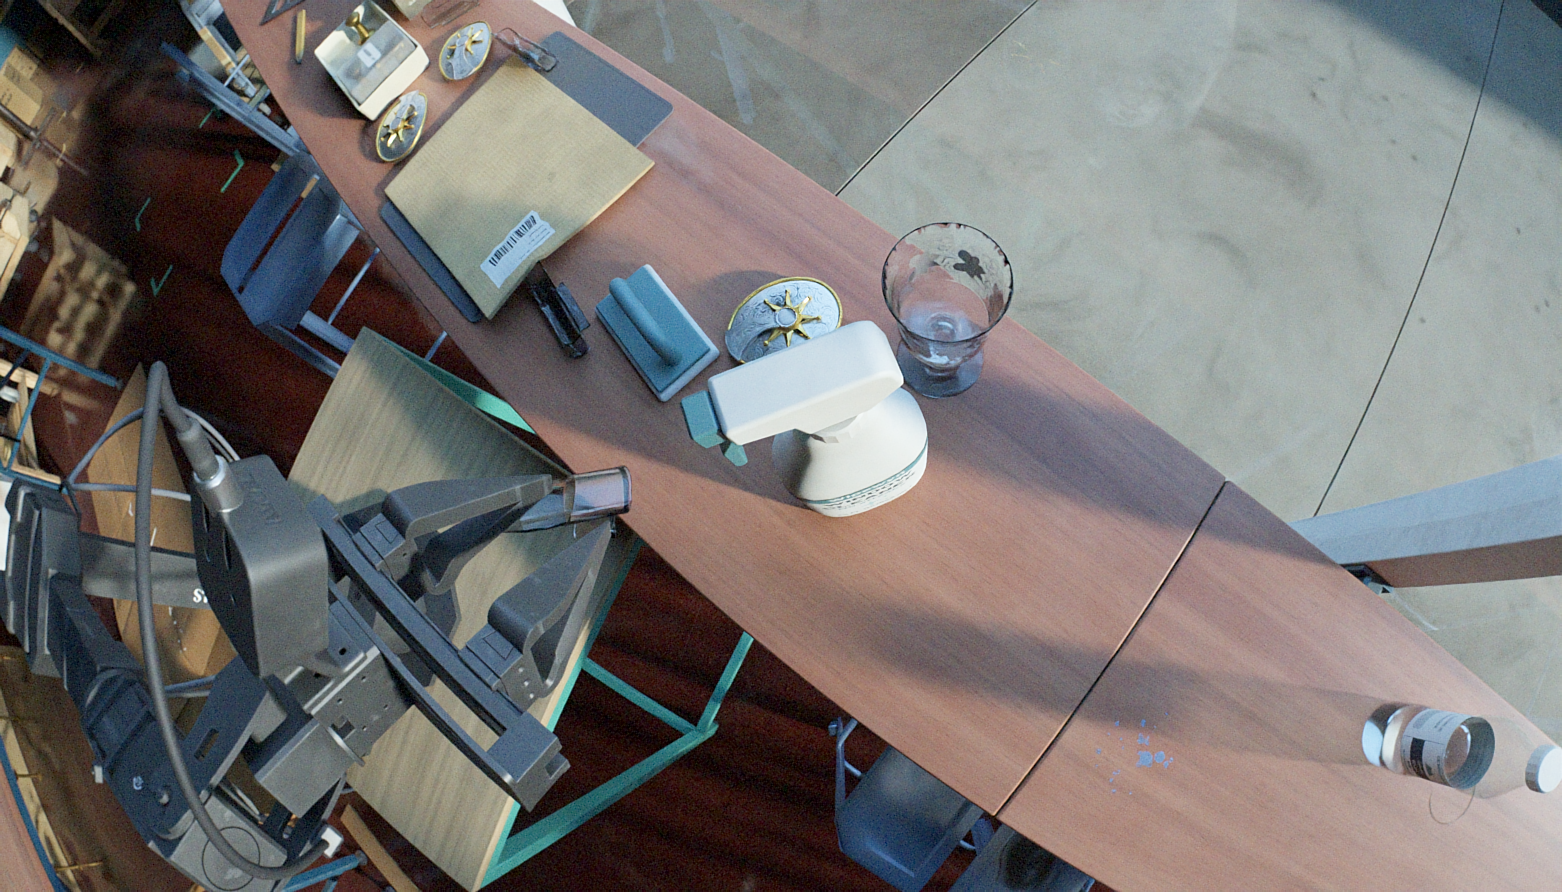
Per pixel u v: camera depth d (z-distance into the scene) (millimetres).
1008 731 499
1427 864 464
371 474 603
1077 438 567
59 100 2010
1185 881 465
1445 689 514
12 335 905
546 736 188
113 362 1545
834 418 319
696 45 1961
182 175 1800
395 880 1209
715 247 600
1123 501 554
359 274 1339
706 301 585
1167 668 517
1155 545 545
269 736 141
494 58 660
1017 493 552
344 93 648
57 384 1481
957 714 502
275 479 129
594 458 542
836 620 518
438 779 520
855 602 522
